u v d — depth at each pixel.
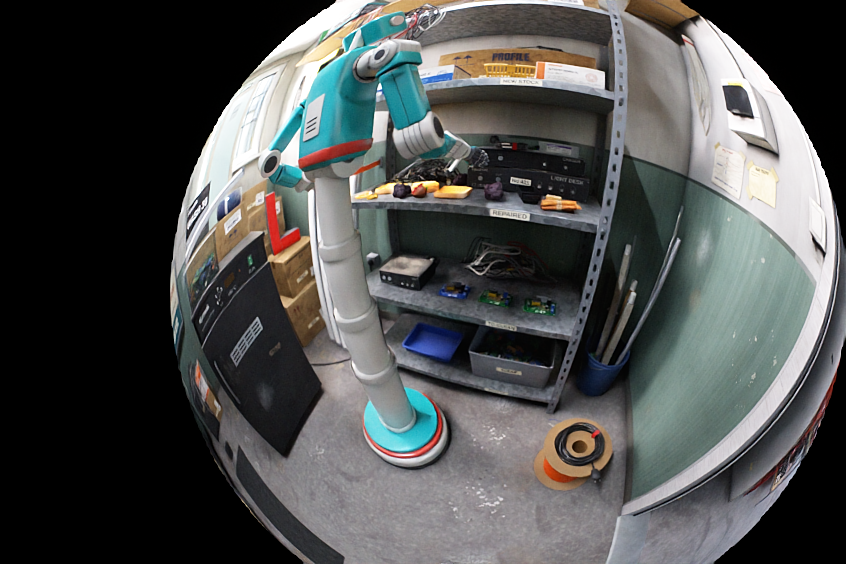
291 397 0.812
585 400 1.279
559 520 0.719
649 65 0.583
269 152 0.307
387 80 0.290
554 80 0.517
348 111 0.317
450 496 0.802
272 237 1.055
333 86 0.248
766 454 0.370
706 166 0.658
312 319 1.390
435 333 1.439
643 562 0.349
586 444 0.845
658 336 1.061
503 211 0.736
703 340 0.667
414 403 1.027
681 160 0.817
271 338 0.711
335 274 0.515
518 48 0.646
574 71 0.484
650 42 0.470
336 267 0.507
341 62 0.212
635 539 0.533
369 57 0.241
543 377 1.139
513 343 1.329
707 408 0.526
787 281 0.259
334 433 0.919
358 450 0.888
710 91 0.407
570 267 1.219
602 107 0.655
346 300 0.560
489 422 1.150
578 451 0.902
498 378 1.208
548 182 0.863
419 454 0.857
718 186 0.595
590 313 1.329
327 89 0.251
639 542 0.505
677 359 0.827
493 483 0.882
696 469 0.423
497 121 0.922
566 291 1.151
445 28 0.513
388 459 0.832
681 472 0.497
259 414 0.531
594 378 1.215
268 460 0.523
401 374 1.325
